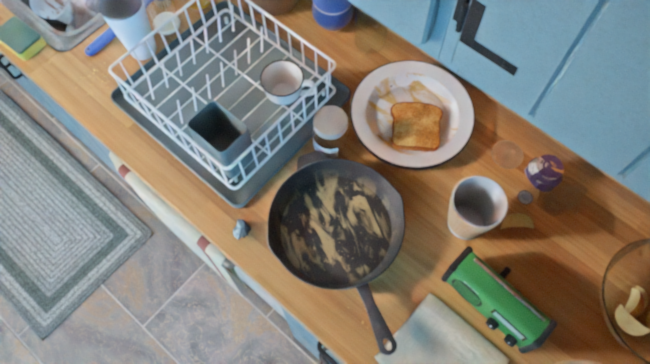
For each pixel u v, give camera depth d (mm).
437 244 1039
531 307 895
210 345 1844
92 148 1897
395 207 1037
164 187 1087
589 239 1043
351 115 1120
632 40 474
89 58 1217
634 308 953
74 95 1177
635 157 571
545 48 548
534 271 1017
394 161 1078
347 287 954
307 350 1838
